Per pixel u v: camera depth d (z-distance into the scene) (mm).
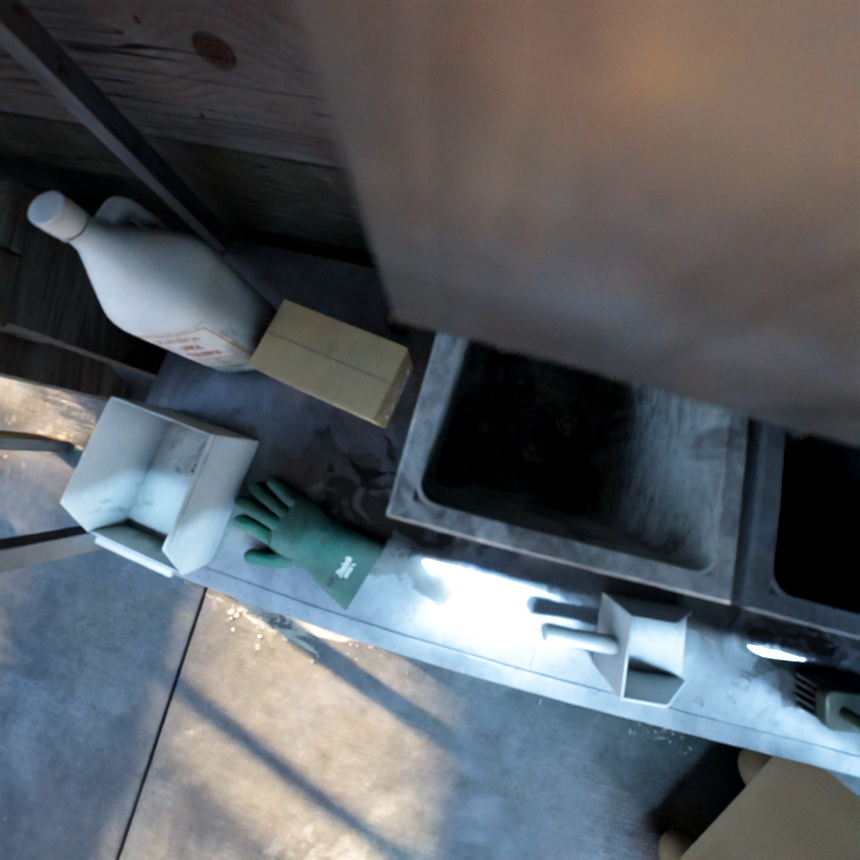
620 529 336
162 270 307
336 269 544
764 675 417
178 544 378
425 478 269
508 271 82
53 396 793
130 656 674
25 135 483
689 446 280
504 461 474
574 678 422
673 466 293
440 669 665
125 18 283
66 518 733
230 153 424
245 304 421
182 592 699
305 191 464
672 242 58
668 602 438
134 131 365
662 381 118
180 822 611
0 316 363
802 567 377
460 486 387
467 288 95
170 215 622
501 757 630
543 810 609
